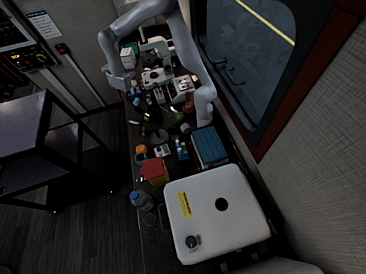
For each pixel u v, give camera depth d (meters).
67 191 1.699
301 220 0.532
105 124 2.398
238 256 0.694
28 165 1.353
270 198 0.699
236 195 0.635
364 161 0.300
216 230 0.580
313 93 0.359
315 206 0.452
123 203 1.760
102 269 1.466
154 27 1.789
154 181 0.785
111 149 2.152
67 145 1.419
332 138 0.346
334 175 0.367
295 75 0.383
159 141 1.034
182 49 0.691
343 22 0.267
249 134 0.701
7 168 1.360
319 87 0.342
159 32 1.824
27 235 1.698
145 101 1.263
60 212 1.785
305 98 0.383
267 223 0.576
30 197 1.921
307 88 0.364
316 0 0.293
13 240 1.688
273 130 0.531
